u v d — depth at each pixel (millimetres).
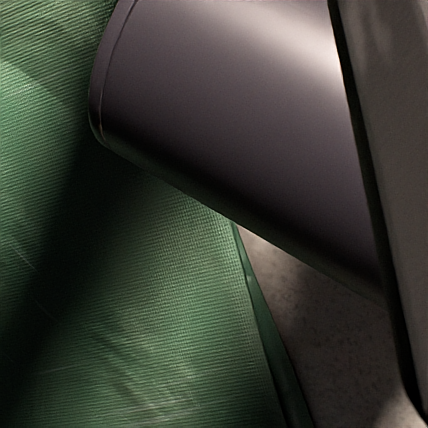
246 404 355
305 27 164
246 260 346
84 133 359
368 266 165
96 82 176
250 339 349
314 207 164
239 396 356
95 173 360
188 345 361
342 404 348
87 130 358
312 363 349
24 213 380
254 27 165
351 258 166
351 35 59
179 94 169
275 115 163
